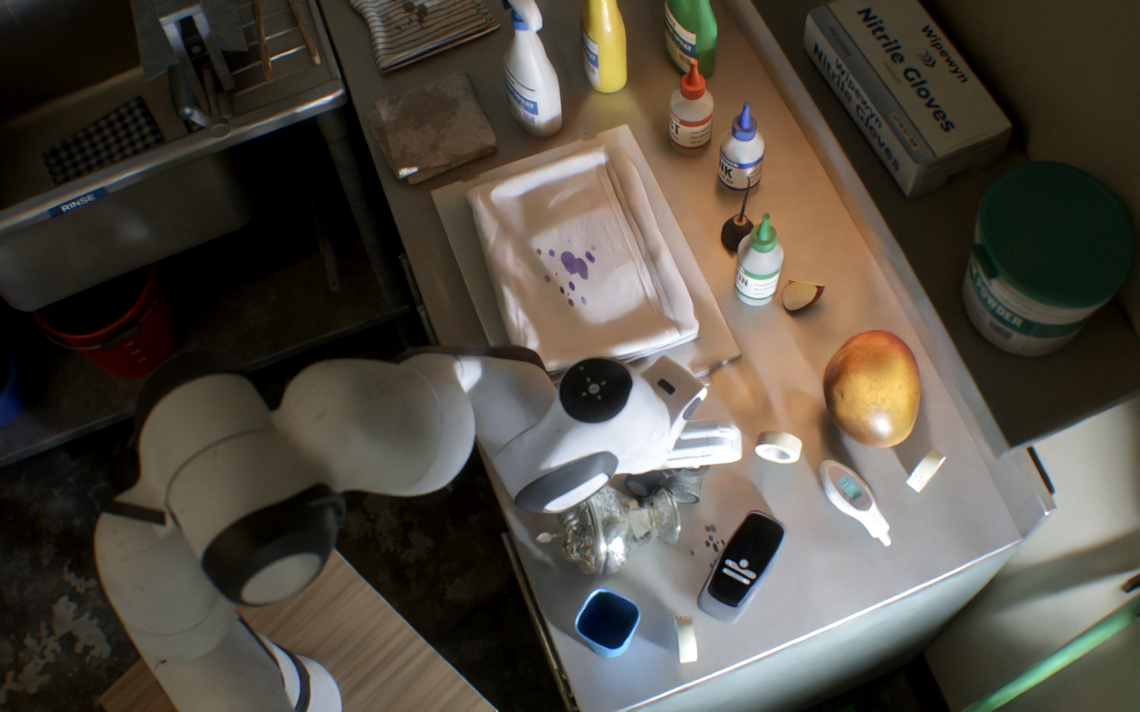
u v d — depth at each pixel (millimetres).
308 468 937
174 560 940
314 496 917
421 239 1714
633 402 1197
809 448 1556
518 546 1517
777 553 1476
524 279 1628
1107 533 1312
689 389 1330
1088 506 1340
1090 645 1301
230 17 1825
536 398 1254
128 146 2157
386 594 2396
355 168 2013
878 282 1656
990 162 1197
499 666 2325
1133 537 1253
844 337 1622
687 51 1752
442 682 1500
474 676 2318
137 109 2185
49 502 2504
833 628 1470
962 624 1892
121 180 1777
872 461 1544
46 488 2519
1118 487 1255
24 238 1837
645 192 1718
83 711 2300
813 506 1522
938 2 1275
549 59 1845
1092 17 1003
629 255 1631
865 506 1484
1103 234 1022
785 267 1671
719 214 1712
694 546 1507
